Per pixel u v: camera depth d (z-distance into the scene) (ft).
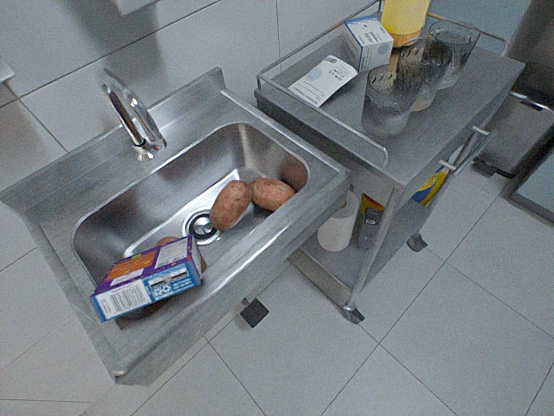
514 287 4.031
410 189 1.899
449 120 1.907
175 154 1.903
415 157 1.766
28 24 1.331
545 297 3.937
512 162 4.734
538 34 4.397
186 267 1.327
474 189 4.897
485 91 2.028
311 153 1.828
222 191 1.889
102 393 3.672
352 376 3.614
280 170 2.063
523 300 3.936
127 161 1.899
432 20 3.827
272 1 2.133
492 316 3.858
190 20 1.812
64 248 1.591
